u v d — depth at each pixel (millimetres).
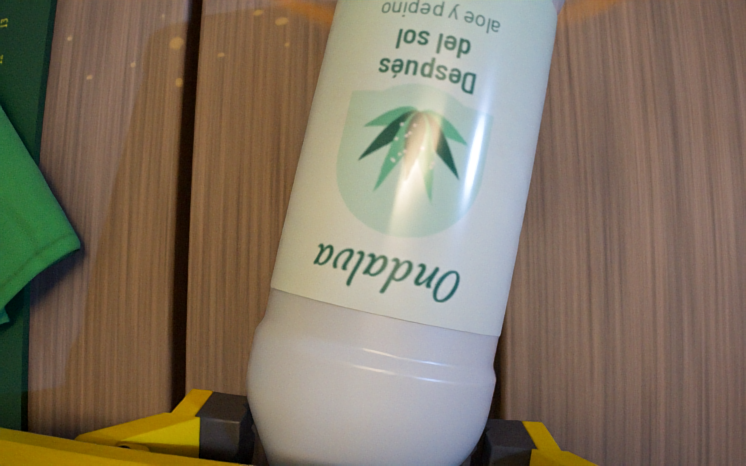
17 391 154
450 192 101
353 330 99
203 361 153
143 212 159
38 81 163
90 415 155
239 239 156
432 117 101
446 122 101
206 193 158
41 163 164
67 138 164
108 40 166
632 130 148
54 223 150
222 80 161
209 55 162
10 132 154
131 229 159
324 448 98
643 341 143
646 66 150
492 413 399
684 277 143
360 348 98
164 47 164
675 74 149
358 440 96
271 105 159
